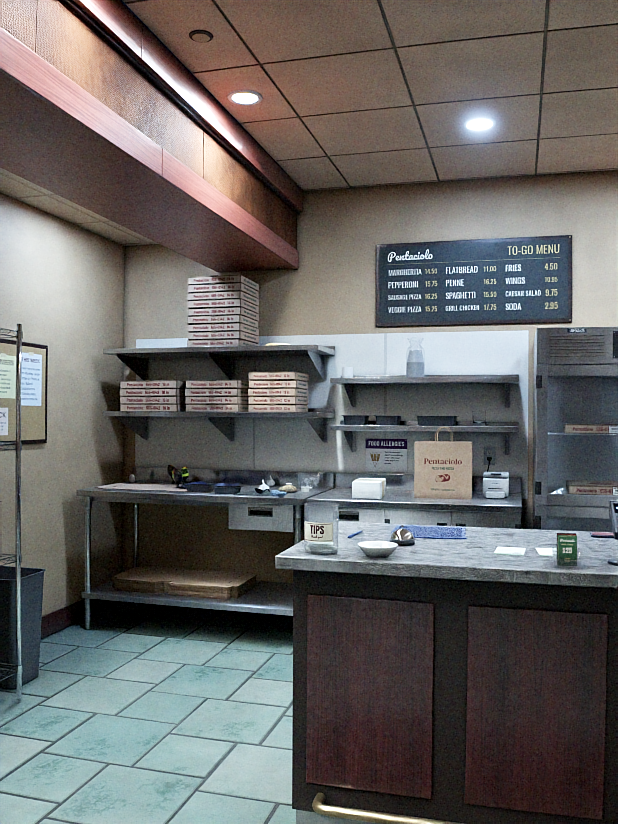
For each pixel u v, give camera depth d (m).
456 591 2.261
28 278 4.415
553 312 4.698
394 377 4.670
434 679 2.277
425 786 2.271
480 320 4.819
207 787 2.736
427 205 4.924
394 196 4.983
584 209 4.661
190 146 3.468
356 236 5.051
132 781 2.771
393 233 4.984
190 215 3.797
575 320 4.675
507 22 2.881
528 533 2.738
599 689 2.138
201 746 3.085
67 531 4.823
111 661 4.154
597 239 4.641
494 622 2.219
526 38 3.003
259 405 4.796
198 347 4.857
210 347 4.835
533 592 2.201
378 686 2.311
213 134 3.682
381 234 5.006
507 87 3.467
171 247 4.524
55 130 2.647
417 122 3.907
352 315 5.057
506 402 4.773
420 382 4.629
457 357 4.869
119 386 5.456
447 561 2.200
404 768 2.288
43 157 2.928
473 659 2.234
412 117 3.841
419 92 3.538
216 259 4.870
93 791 2.688
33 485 4.477
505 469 4.786
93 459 5.123
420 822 2.190
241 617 5.110
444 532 2.734
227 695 3.665
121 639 4.571
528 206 4.753
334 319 5.090
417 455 4.404
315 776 2.364
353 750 2.331
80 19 2.569
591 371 3.954
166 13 2.836
